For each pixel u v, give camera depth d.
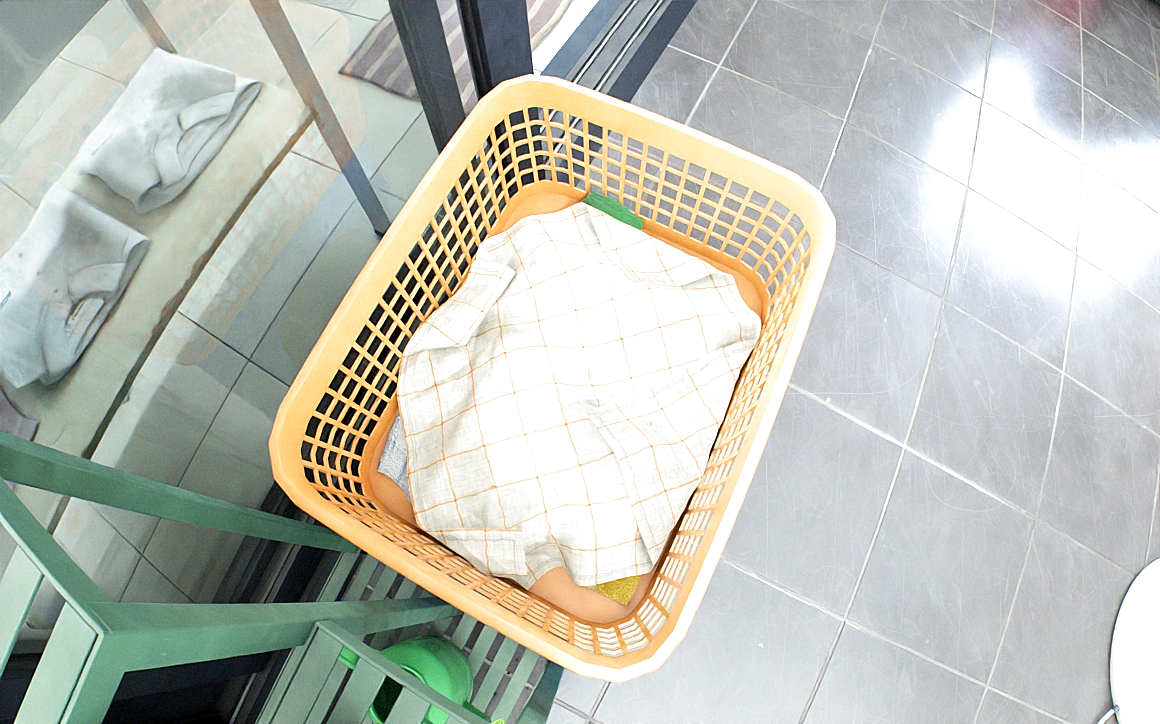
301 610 0.333
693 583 0.427
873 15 1.252
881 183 1.090
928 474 0.915
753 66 1.184
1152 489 0.891
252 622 0.265
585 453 0.595
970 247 1.048
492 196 0.655
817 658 0.832
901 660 0.825
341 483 0.551
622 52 1.192
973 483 0.908
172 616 0.211
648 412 0.630
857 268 1.031
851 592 0.861
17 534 0.173
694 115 1.138
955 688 0.807
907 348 0.983
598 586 0.577
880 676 0.819
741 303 0.666
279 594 0.780
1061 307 1.009
